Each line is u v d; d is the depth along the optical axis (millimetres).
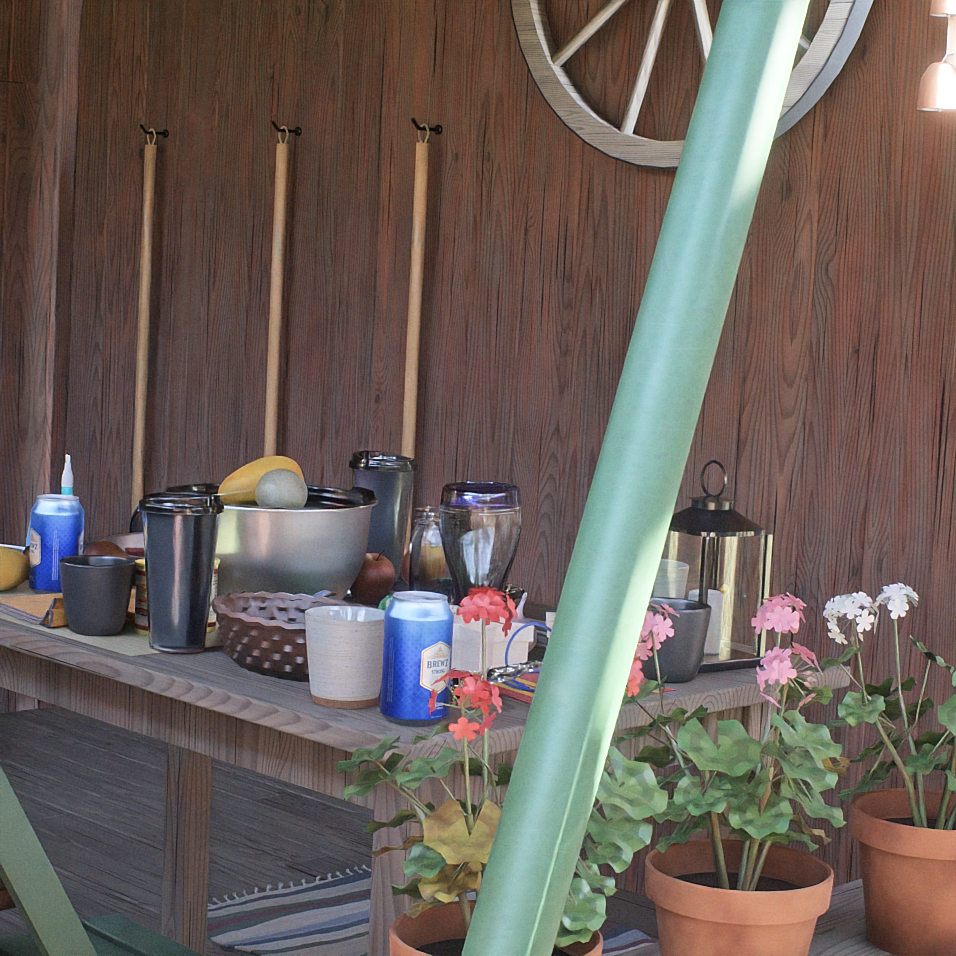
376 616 2106
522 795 991
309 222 4564
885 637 3568
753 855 1831
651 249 3894
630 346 1017
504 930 982
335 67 4485
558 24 4031
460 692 1544
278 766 2163
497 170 4162
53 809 4351
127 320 5046
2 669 2524
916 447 3508
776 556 3723
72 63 5134
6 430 5124
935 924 2038
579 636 993
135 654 2263
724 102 1012
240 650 2201
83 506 5208
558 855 988
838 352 3611
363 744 1965
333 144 4499
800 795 1870
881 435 3557
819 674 2372
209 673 2190
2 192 5036
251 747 2193
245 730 2199
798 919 1796
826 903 1829
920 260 3486
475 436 4236
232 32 4724
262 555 2436
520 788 993
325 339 4543
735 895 1779
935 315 3470
